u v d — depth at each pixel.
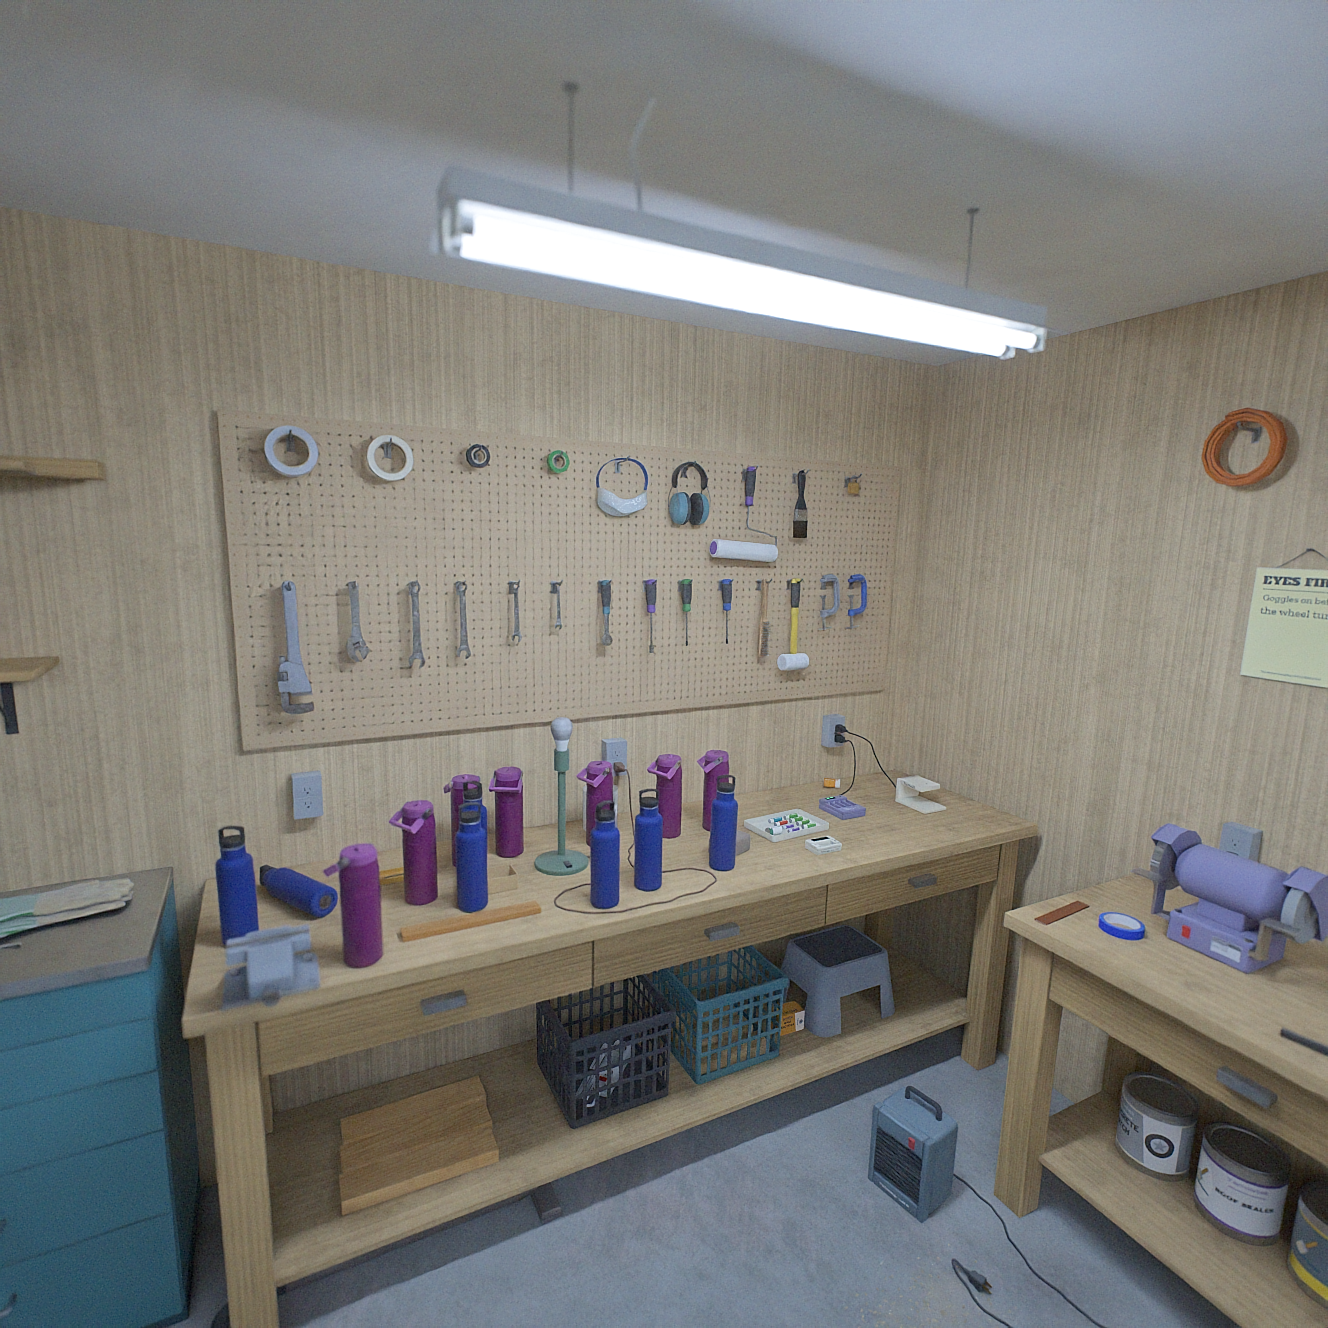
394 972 1.575
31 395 1.658
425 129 1.240
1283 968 1.756
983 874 2.468
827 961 2.560
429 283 1.981
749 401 2.473
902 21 0.959
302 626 1.958
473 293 2.034
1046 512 2.450
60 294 1.652
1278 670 1.905
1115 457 2.243
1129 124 1.181
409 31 0.999
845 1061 2.397
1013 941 2.661
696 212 1.530
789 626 2.671
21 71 1.111
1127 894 2.110
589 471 2.264
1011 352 1.631
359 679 2.043
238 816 1.984
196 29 1.007
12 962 1.491
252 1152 1.544
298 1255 1.720
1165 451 2.119
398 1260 1.902
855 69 1.057
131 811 1.873
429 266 1.877
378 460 1.975
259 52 1.051
